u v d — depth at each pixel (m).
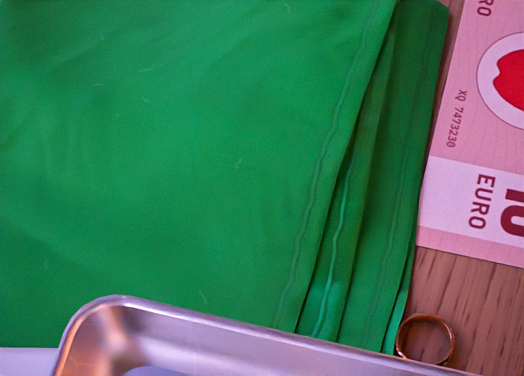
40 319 0.449
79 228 0.463
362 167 0.458
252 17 0.485
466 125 0.480
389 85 0.477
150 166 0.466
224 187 0.459
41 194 0.470
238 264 0.454
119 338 0.350
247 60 0.475
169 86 0.475
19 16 0.491
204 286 0.451
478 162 0.473
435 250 0.458
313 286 0.450
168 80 0.477
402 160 0.469
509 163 0.472
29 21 0.491
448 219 0.463
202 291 0.450
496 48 0.496
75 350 0.341
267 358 0.344
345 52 0.475
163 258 0.457
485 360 0.439
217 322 0.339
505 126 0.480
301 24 0.481
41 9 0.494
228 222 0.458
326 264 0.453
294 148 0.457
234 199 0.458
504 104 0.484
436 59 0.490
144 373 0.349
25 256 0.459
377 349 0.436
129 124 0.469
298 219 0.454
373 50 0.476
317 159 0.455
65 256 0.459
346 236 0.454
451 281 0.453
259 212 0.456
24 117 0.476
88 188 0.469
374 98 0.470
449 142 0.477
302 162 0.455
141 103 0.472
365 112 0.467
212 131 0.462
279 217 0.455
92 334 0.347
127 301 0.343
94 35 0.492
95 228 0.463
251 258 0.454
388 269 0.453
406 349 0.442
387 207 0.460
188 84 0.474
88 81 0.478
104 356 0.350
